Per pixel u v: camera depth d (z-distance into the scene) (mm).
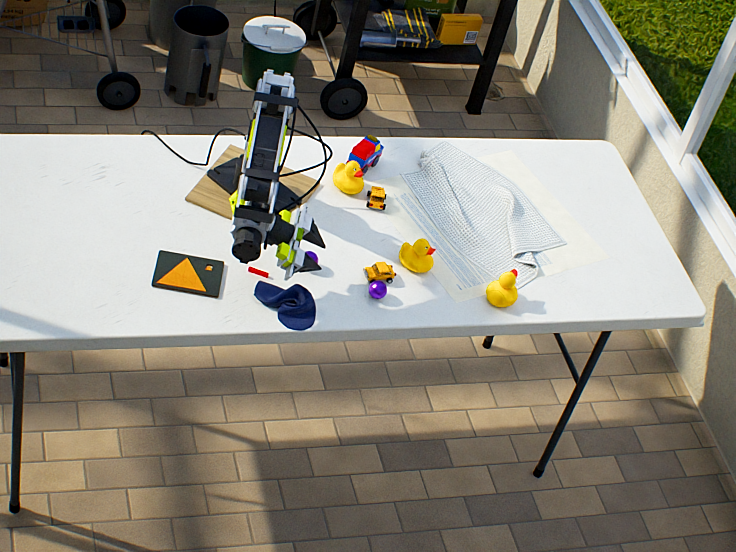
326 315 2972
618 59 4560
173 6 4707
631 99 4414
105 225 3037
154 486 3434
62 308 2823
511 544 3533
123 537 3299
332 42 5110
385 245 3185
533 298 3155
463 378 3948
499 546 3520
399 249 3185
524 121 4986
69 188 3103
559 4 4913
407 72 5064
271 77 2828
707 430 3995
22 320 2774
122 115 4523
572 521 3632
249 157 2805
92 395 3611
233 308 2929
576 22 4787
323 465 3601
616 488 3752
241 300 2952
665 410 4021
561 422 3567
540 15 5068
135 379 3685
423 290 3097
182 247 3037
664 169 4228
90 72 4664
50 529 3269
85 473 3417
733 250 3916
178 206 3136
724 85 3995
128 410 3599
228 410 3673
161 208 3118
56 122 4425
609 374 4087
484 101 5028
